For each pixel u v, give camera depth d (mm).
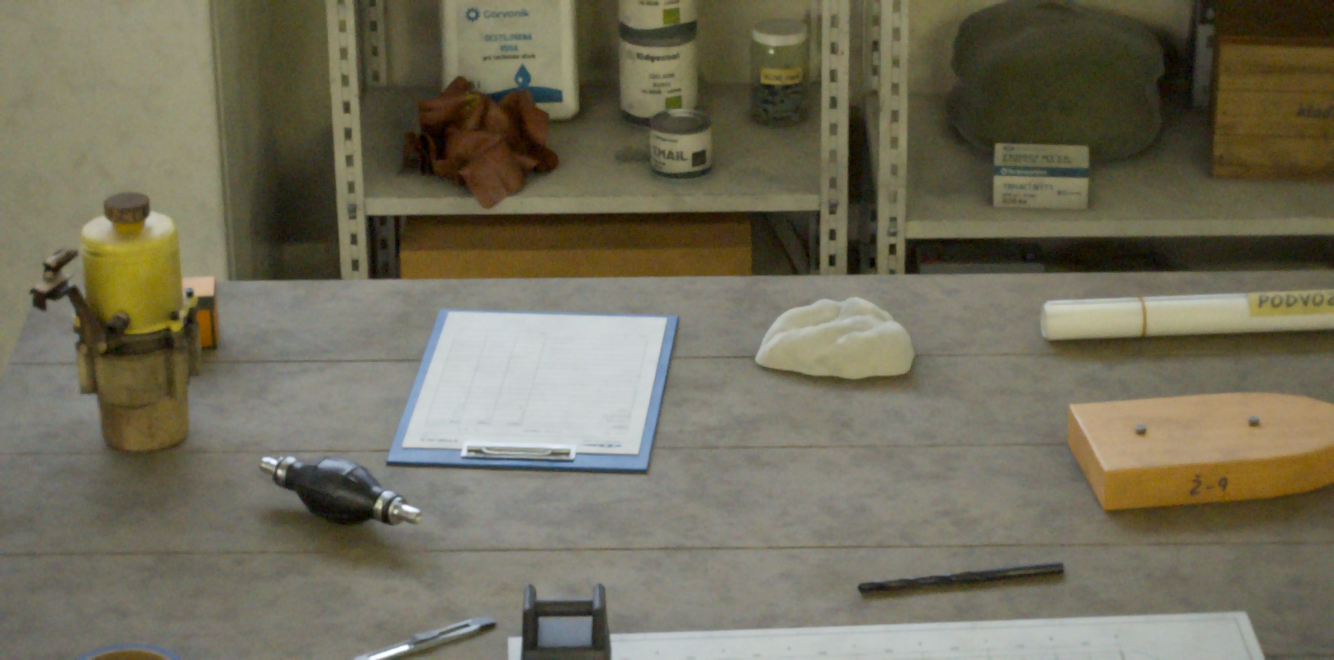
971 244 5086
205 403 3178
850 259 5166
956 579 2851
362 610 2828
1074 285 3392
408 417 3138
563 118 4881
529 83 4846
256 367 3246
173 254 3033
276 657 2761
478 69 4833
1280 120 4674
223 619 2817
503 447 3065
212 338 3278
